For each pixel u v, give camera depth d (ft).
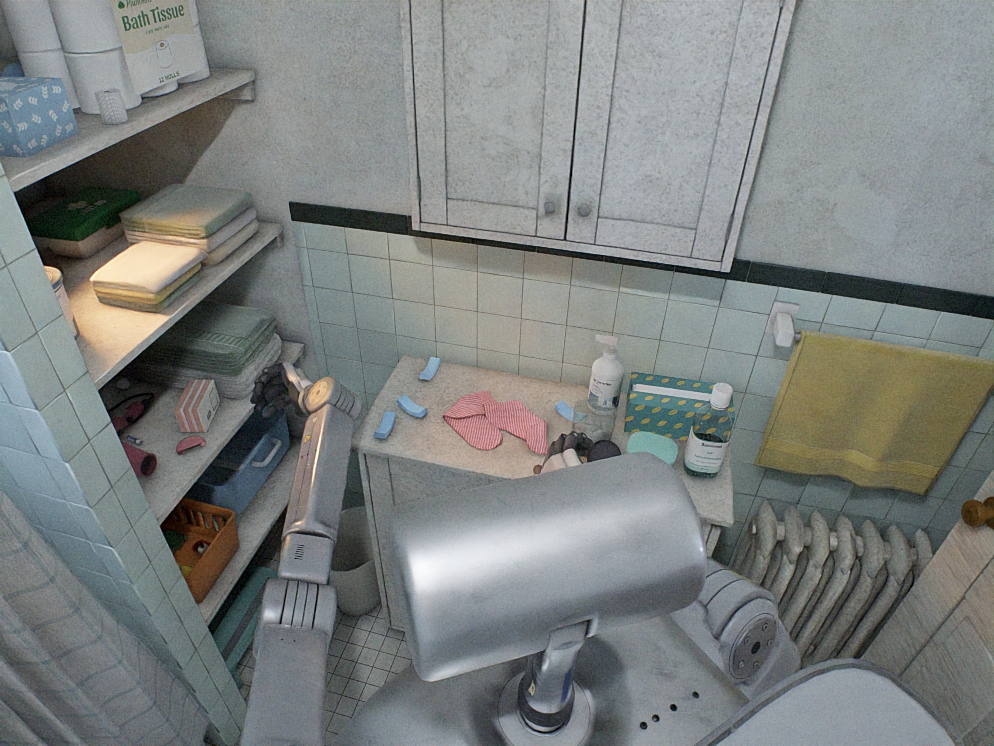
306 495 3.528
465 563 1.269
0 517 2.906
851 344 4.250
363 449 4.690
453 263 5.004
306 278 5.459
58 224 4.613
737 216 3.689
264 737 2.114
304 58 4.358
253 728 2.145
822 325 4.517
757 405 5.051
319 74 4.399
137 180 5.329
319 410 3.931
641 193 3.777
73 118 3.306
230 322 5.356
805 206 4.090
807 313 4.494
